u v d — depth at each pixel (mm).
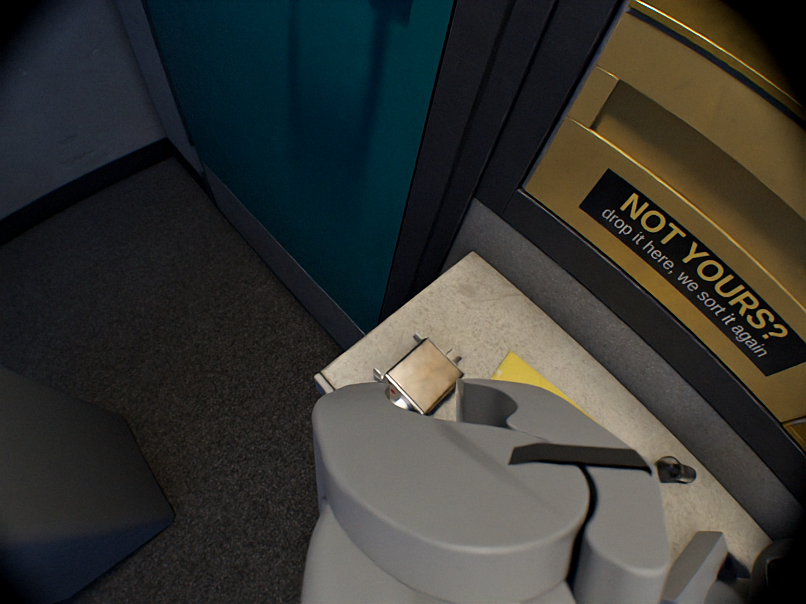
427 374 254
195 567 697
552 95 209
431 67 260
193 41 554
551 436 70
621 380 305
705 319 212
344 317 818
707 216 182
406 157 348
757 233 163
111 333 947
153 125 1210
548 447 62
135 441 798
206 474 807
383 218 449
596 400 293
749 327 188
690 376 242
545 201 265
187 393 900
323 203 554
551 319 332
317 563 51
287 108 460
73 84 896
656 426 287
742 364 204
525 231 296
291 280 994
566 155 229
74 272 1028
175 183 1288
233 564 715
